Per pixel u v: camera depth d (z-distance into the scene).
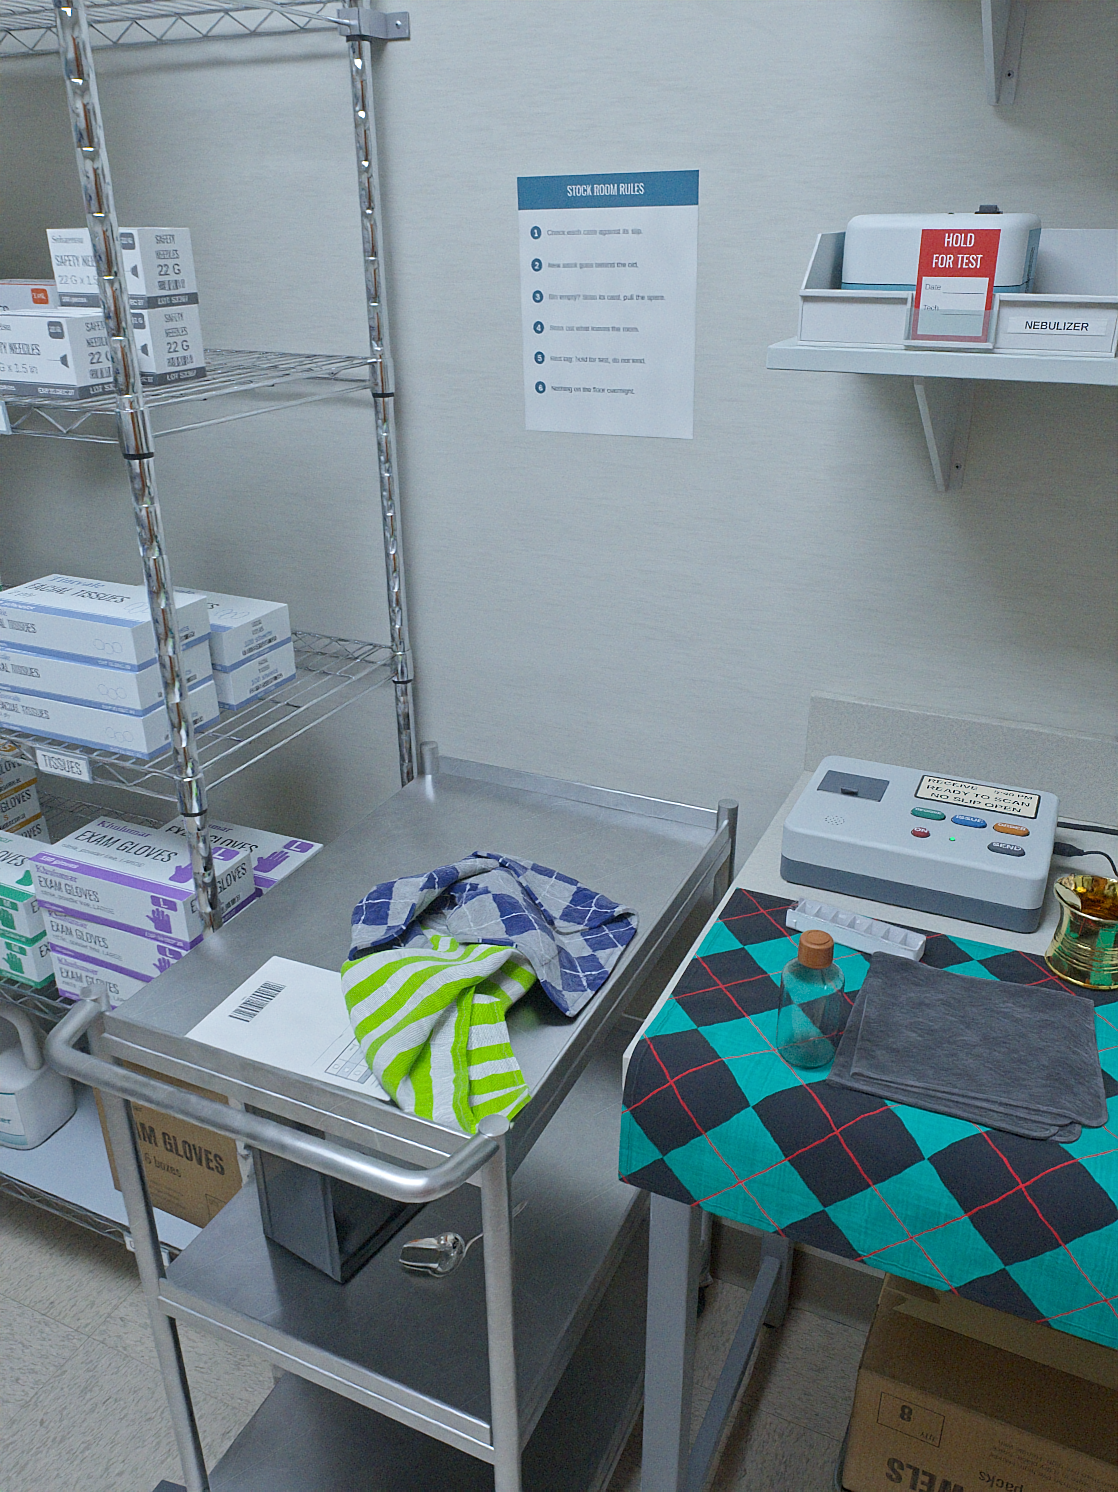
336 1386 1.140
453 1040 1.036
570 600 1.506
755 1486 1.544
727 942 1.100
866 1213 0.885
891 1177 0.869
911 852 1.126
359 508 1.590
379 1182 0.870
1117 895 1.053
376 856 1.373
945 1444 1.218
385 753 1.737
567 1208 1.327
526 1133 0.962
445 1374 1.139
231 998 1.127
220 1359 1.720
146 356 1.217
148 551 1.144
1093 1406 1.186
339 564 1.640
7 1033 1.785
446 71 1.315
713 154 1.230
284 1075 0.992
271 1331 1.157
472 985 1.069
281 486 1.631
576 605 1.505
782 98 1.182
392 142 1.373
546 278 1.357
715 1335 1.751
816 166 1.193
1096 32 1.055
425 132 1.352
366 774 1.769
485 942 1.121
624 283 1.321
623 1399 1.481
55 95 1.544
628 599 1.471
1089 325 0.889
